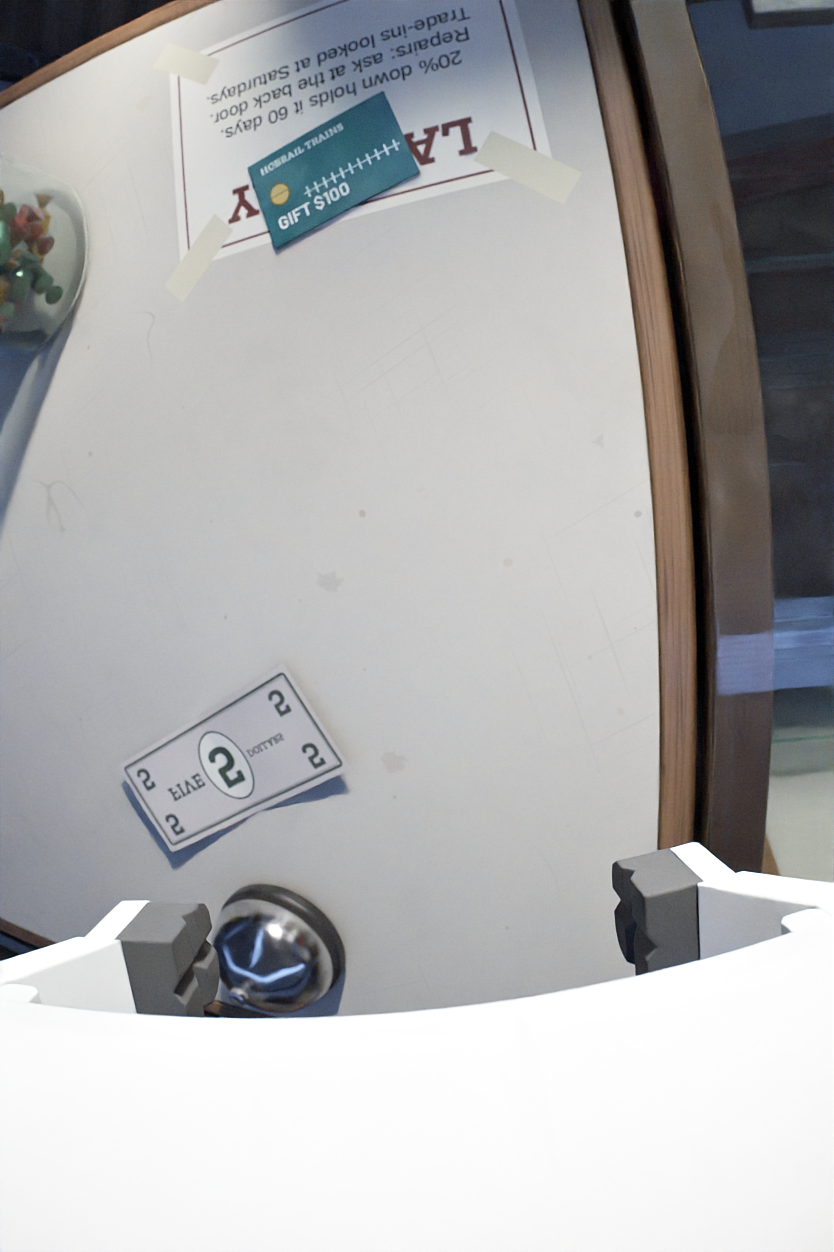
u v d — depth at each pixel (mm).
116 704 382
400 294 312
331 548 329
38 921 433
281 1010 310
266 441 338
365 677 327
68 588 390
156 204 356
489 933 312
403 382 314
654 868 87
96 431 376
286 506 336
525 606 300
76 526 385
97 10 1507
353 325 321
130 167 362
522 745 303
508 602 303
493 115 293
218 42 340
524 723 302
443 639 313
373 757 328
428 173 305
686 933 78
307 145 322
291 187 326
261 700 343
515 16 286
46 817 415
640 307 278
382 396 317
